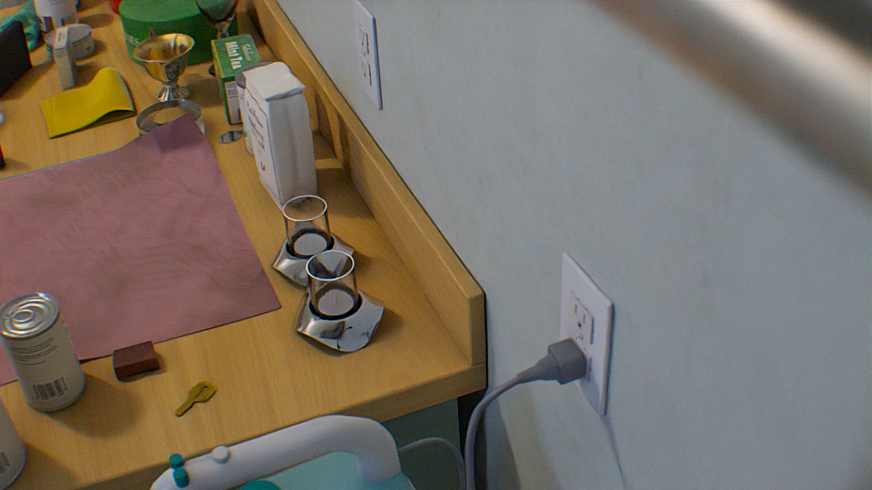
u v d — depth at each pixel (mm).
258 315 1049
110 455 872
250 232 1177
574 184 705
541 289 812
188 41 1450
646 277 639
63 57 1477
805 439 512
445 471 1055
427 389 972
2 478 821
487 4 769
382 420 966
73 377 921
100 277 1096
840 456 486
